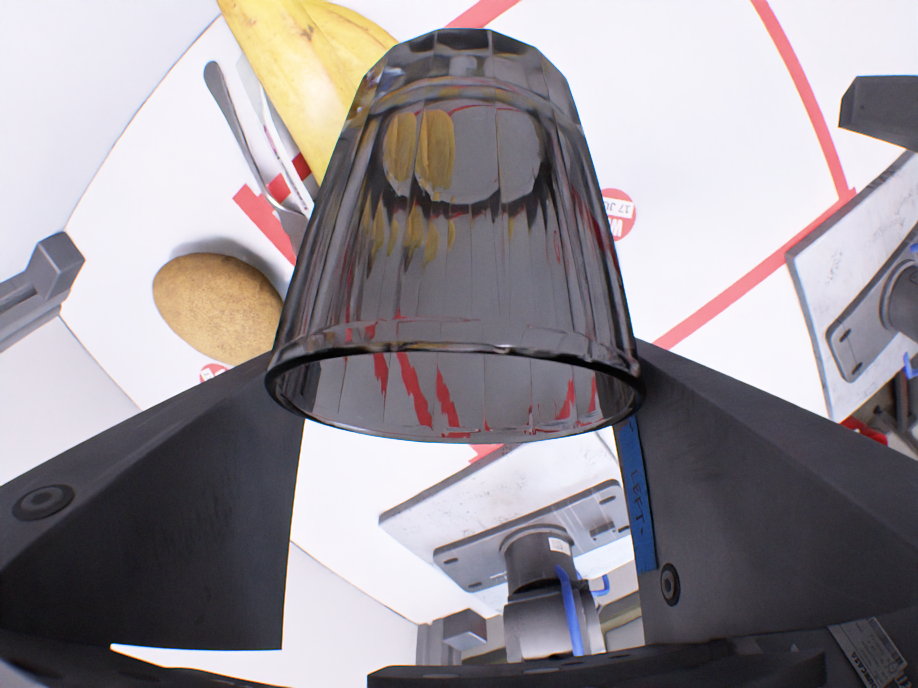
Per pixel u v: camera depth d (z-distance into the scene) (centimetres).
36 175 19.6
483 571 40.2
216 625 5.5
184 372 33.9
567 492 37.0
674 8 22.6
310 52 15.9
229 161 27.0
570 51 24.4
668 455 7.4
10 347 25.4
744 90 24.7
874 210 26.1
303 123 17.4
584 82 25.2
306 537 42.1
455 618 46.9
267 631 7.2
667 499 7.3
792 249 29.0
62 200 24.9
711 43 23.5
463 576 40.5
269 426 8.7
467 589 41.5
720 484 5.6
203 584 5.4
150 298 31.1
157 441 5.1
